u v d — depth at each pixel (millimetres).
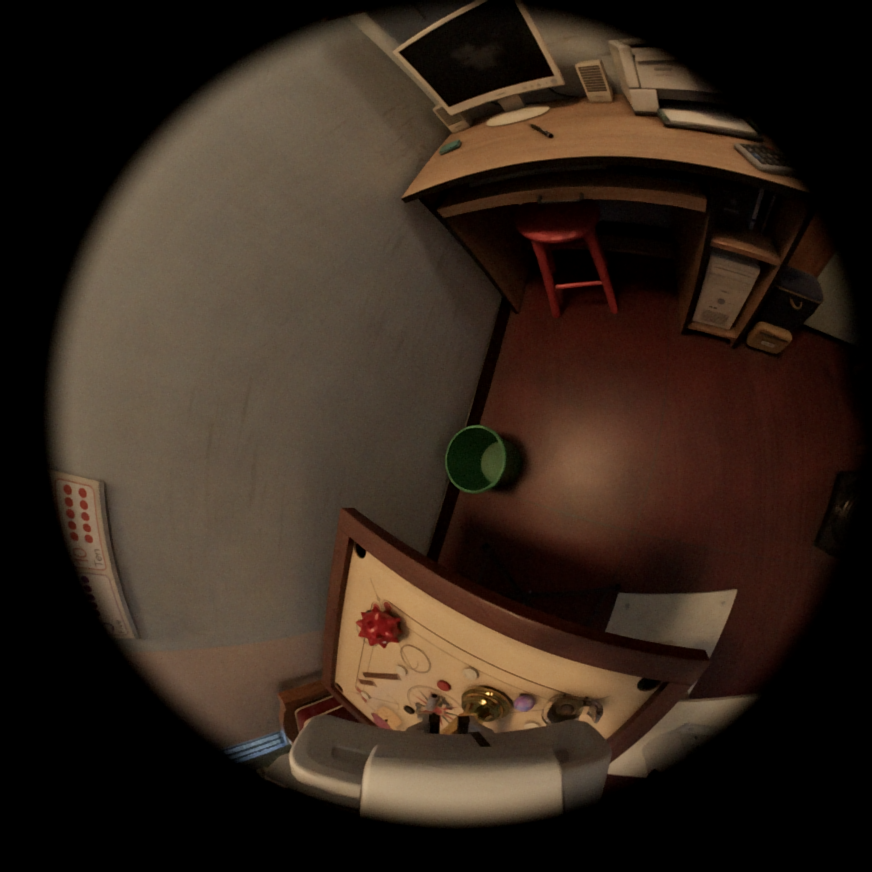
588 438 896
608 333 923
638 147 230
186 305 263
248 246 329
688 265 532
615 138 257
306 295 473
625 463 804
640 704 161
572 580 790
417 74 295
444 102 406
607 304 942
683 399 723
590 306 981
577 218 588
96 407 131
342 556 527
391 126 442
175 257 210
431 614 406
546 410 1001
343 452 638
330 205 436
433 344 832
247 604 402
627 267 910
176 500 285
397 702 375
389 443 763
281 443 495
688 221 425
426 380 840
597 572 753
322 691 480
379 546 476
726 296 455
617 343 898
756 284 350
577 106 326
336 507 640
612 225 889
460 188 596
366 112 362
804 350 373
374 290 612
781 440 437
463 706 278
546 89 351
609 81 233
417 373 802
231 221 276
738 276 359
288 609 508
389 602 458
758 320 443
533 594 607
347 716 477
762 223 206
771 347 458
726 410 613
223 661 285
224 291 322
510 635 311
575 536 835
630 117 239
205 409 340
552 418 982
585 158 292
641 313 857
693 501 630
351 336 594
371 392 679
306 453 551
